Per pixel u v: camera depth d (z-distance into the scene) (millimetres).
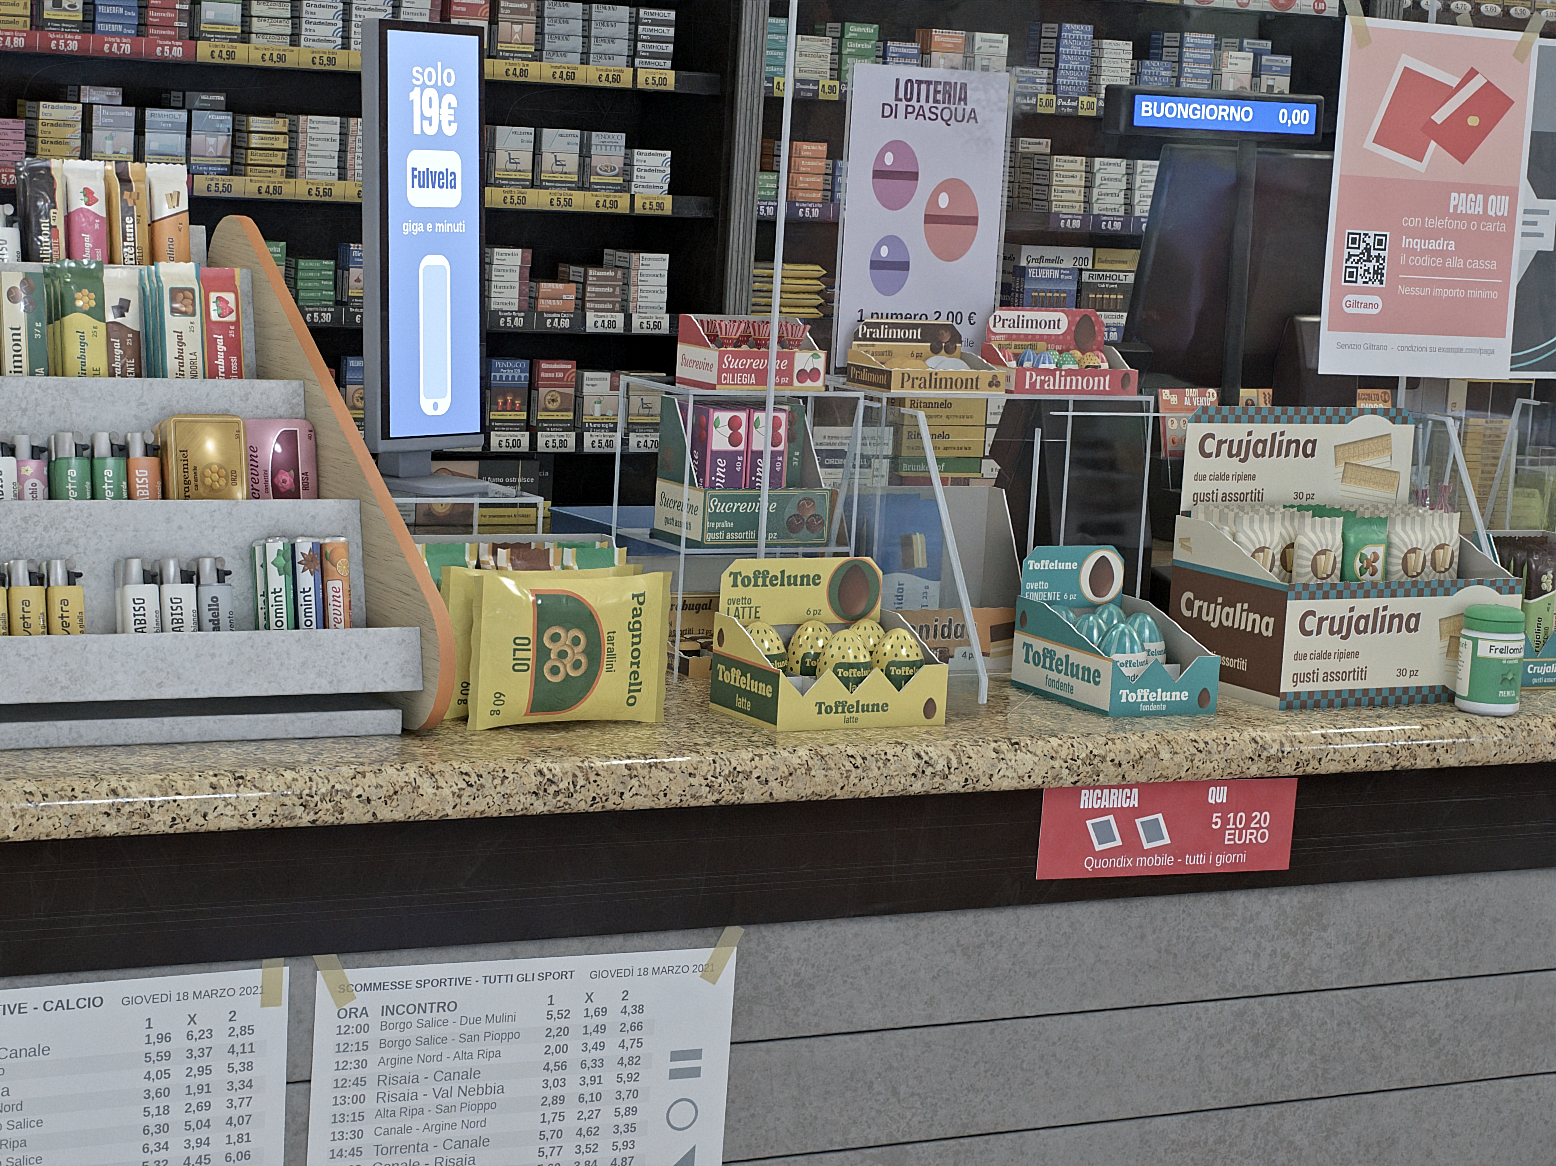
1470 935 2886
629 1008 2507
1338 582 2826
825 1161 2609
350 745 2430
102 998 2312
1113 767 2643
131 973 2320
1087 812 2666
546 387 4824
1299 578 2874
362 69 2626
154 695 2370
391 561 2512
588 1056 2496
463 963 2438
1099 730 2669
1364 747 2760
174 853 2312
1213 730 2706
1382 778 2803
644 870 2486
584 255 5076
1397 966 2853
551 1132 2491
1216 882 2737
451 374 2699
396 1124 2430
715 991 2540
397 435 2655
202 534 2497
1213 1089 2778
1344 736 2755
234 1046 2362
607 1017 2499
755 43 4836
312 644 2428
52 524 2444
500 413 4795
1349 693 2848
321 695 2513
